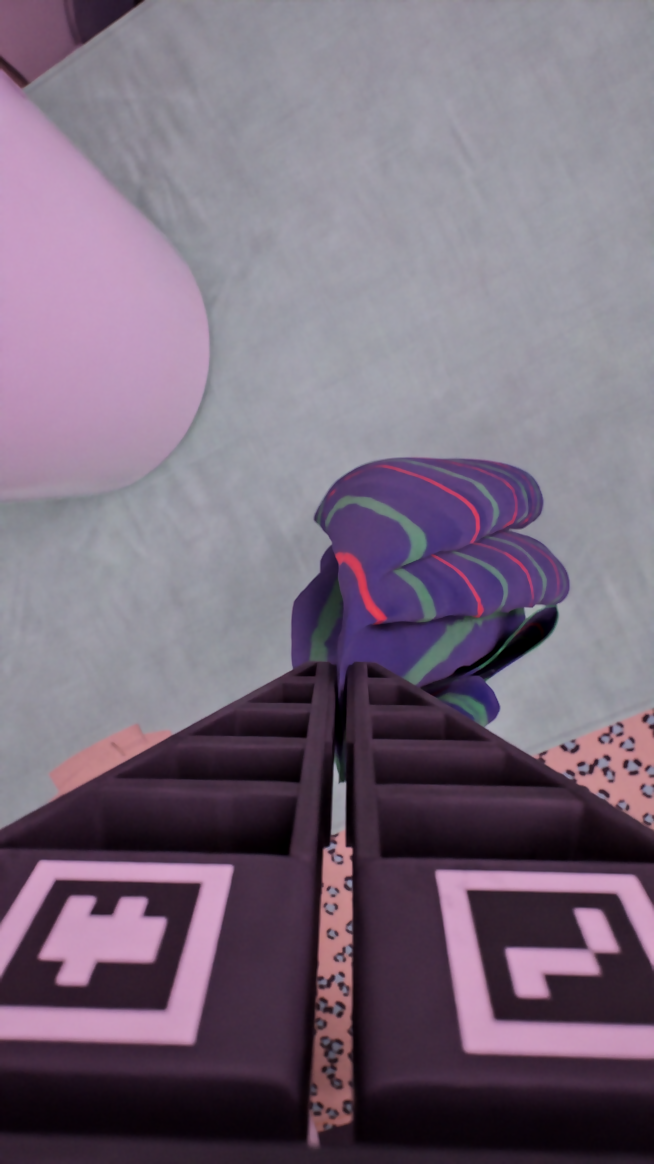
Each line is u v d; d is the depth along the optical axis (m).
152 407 0.530
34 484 0.478
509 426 0.588
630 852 0.075
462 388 0.592
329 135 0.588
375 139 0.582
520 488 0.360
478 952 0.058
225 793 0.082
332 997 0.676
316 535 0.628
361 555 0.164
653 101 0.543
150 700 0.674
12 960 0.057
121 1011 0.052
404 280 0.590
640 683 0.593
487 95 0.563
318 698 0.112
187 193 0.614
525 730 0.614
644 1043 0.050
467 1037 0.051
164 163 0.615
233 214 0.609
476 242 0.577
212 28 0.595
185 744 0.095
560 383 0.578
